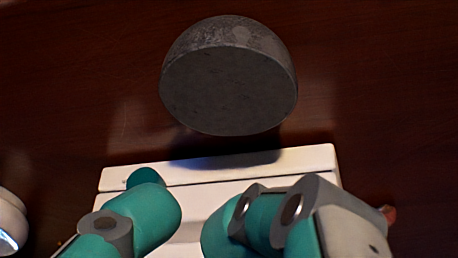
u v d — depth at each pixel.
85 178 0.447
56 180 0.454
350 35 0.294
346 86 0.330
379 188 0.429
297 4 0.279
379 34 0.292
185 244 0.390
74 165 0.430
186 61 0.270
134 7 0.287
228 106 0.298
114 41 0.310
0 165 0.440
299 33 0.296
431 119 0.351
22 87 0.351
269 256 0.121
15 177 0.455
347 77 0.323
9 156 0.426
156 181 0.369
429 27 0.284
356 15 0.282
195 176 0.384
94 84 0.344
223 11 0.286
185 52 0.265
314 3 0.277
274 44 0.271
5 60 0.329
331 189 0.098
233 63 0.269
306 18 0.286
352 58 0.309
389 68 0.314
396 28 0.287
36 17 0.297
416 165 0.398
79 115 0.373
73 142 0.402
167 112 0.364
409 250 0.527
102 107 0.364
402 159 0.392
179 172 0.390
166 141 0.393
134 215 0.148
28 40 0.313
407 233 0.495
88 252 0.131
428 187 0.423
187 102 0.297
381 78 0.321
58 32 0.306
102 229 0.141
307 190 0.101
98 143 0.401
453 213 0.458
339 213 0.091
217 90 0.287
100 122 0.378
